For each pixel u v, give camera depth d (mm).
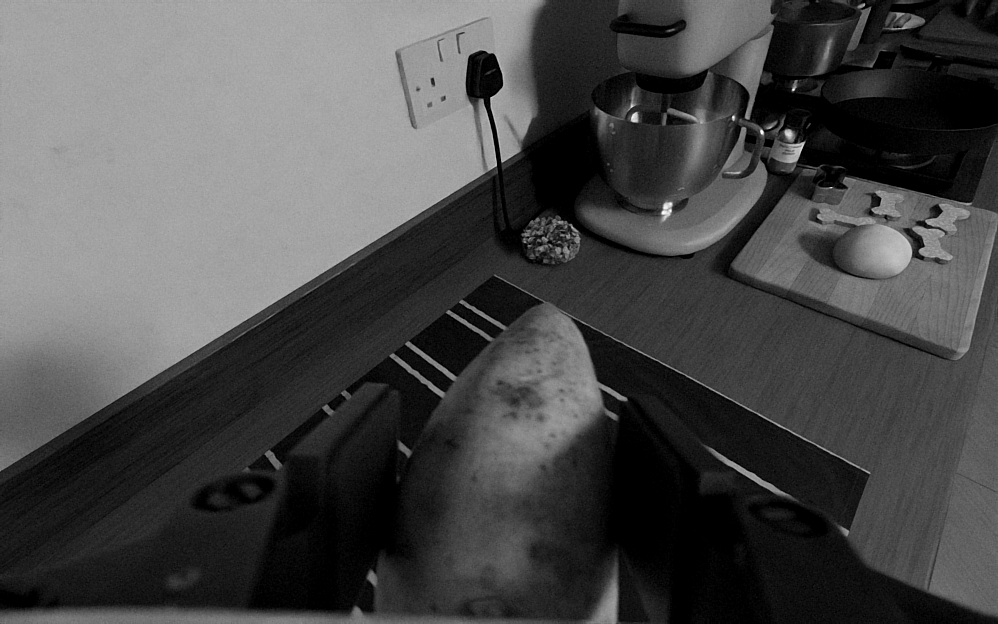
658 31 475
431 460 89
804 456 440
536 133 738
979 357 502
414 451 97
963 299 539
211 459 493
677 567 69
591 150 850
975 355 504
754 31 582
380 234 588
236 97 404
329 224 526
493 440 85
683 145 554
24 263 346
